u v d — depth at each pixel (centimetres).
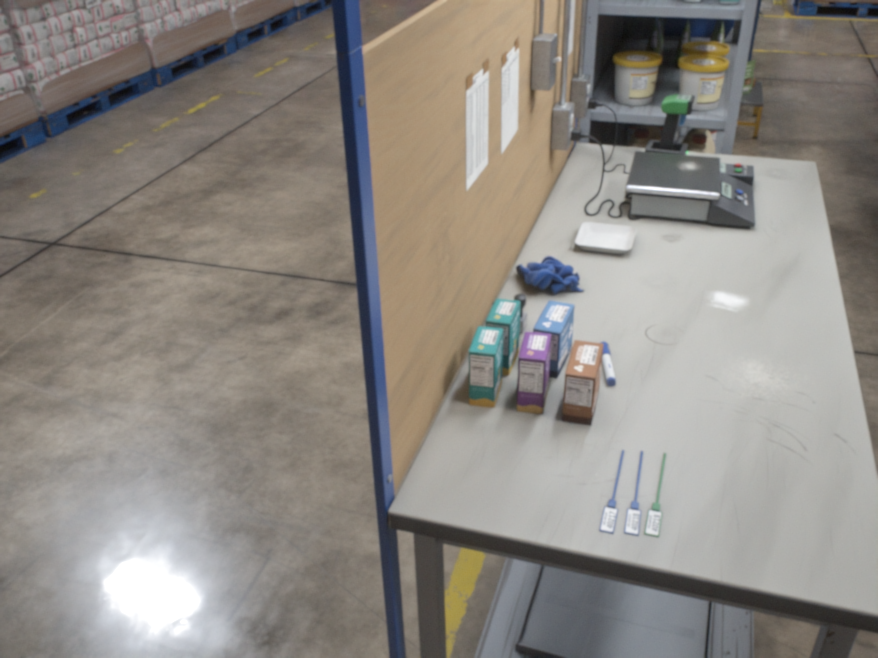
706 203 215.4
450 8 126.8
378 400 119.8
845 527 125.5
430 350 142.7
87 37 581.4
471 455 141.8
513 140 183.0
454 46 131.5
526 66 185.3
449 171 138.5
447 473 138.1
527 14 178.9
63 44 560.9
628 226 213.3
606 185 243.5
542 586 199.4
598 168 255.4
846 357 164.4
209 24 712.4
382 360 119.0
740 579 117.5
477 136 152.4
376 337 115.2
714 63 268.6
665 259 202.3
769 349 167.5
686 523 127.0
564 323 157.9
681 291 188.6
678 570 119.2
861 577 117.3
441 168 133.9
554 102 226.4
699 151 281.8
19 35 527.7
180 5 675.5
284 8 836.9
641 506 130.4
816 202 229.5
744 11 245.5
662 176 222.1
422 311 134.9
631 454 141.0
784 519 127.2
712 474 136.3
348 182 102.2
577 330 175.4
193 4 692.0
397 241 118.3
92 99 593.0
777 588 116.0
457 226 148.2
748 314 179.3
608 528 126.3
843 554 121.0
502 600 198.2
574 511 129.8
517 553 126.4
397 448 132.2
